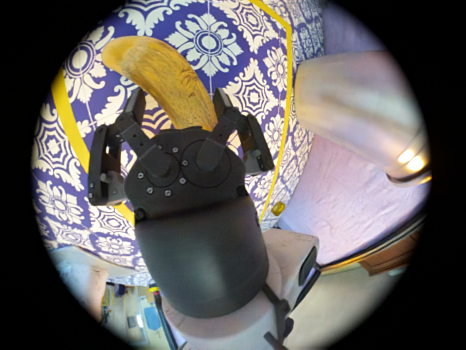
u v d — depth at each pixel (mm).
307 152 432
